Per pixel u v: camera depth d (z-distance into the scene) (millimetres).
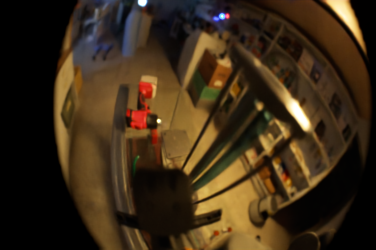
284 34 1237
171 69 2606
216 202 1179
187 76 2214
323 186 1793
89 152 494
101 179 491
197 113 2121
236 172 1682
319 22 492
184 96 2226
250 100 51
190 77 2273
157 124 402
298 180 1127
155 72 2174
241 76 2091
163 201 52
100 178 486
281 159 1451
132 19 1465
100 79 1091
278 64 1420
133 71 1775
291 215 1392
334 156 598
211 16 2643
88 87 804
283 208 1495
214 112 123
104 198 398
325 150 741
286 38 1216
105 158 669
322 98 797
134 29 1660
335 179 1307
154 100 1701
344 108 533
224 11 2289
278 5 1061
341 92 568
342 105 572
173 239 58
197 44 1850
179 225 50
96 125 744
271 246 795
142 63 2096
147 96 481
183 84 2294
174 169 65
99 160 584
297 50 1080
